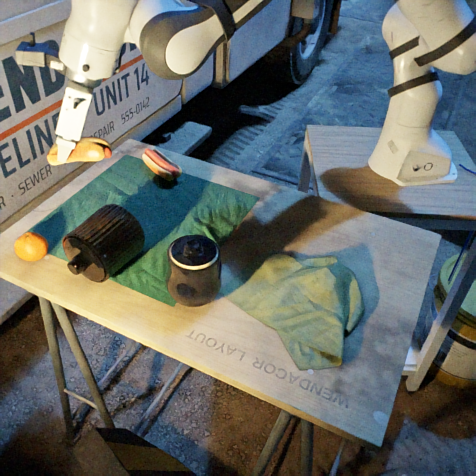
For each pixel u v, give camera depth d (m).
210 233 1.015
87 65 0.748
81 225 0.869
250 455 1.483
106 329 1.819
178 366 1.560
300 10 2.710
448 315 1.381
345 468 1.463
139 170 1.179
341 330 0.815
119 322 0.836
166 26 0.686
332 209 1.090
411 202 1.176
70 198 1.089
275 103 3.243
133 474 0.985
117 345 1.767
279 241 1.004
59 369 1.193
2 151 1.272
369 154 1.334
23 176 1.366
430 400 1.640
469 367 1.584
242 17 0.735
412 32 1.056
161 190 1.122
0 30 1.145
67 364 1.702
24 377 1.658
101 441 1.081
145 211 1.062
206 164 1.210
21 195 1.382
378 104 3.260
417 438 1.539
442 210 1.156
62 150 0.837
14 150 1.307
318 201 1.110
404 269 0.954
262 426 1.553
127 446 1.153
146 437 1.515
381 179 1.245
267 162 2.695
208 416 1.573
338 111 3.174
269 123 3.036
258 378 0.763
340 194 1.191
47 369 1.684
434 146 1.202
